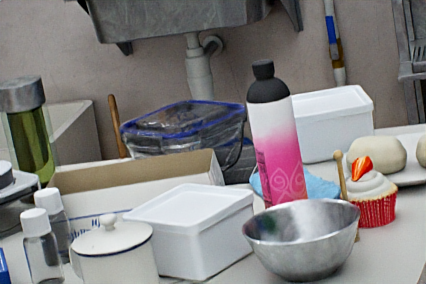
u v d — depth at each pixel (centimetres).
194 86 360.3
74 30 390.1
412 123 348.6
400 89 376.0
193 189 154.1
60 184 170.3
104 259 135.1
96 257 135.0
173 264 144.4
